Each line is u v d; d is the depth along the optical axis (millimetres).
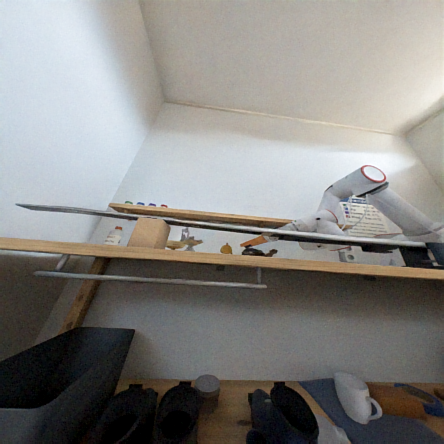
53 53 501
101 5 638
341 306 760
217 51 1024
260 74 1130
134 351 604
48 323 614
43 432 254
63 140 574
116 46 747
